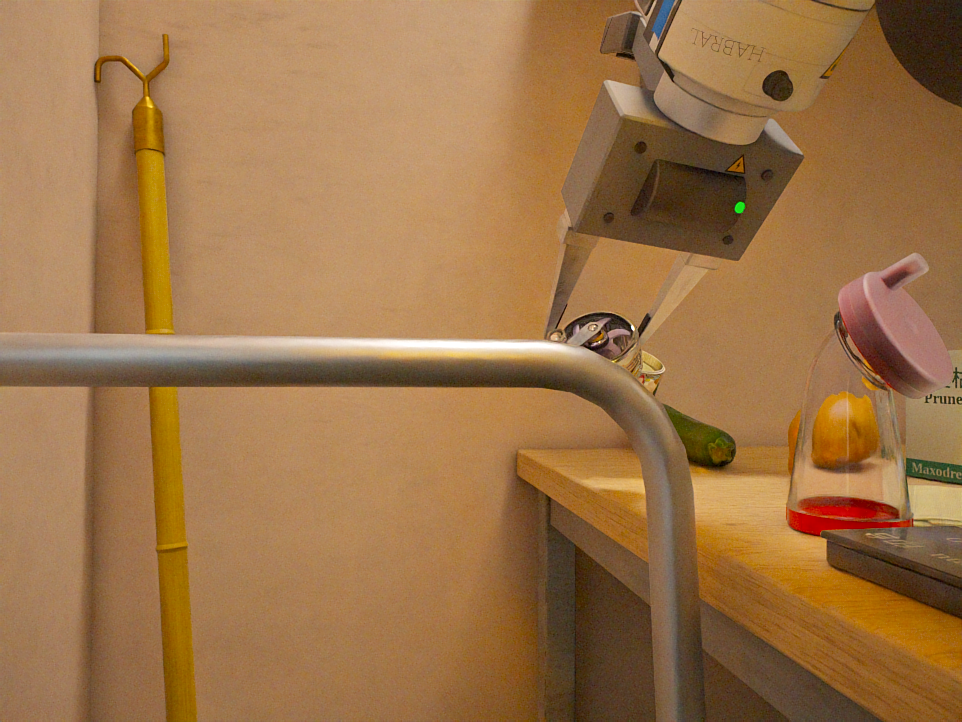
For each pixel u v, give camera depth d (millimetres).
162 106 733
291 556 750
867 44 867
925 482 554
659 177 350
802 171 851
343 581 758
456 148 783
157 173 703
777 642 285
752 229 391
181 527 672
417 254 775
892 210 870
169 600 657
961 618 240
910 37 213
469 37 787
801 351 848
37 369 271
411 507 771
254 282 746
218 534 738
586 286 806
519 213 794
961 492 467
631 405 307
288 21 755
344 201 762
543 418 796
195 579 734
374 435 765
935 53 209
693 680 299
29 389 581
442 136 781
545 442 796
